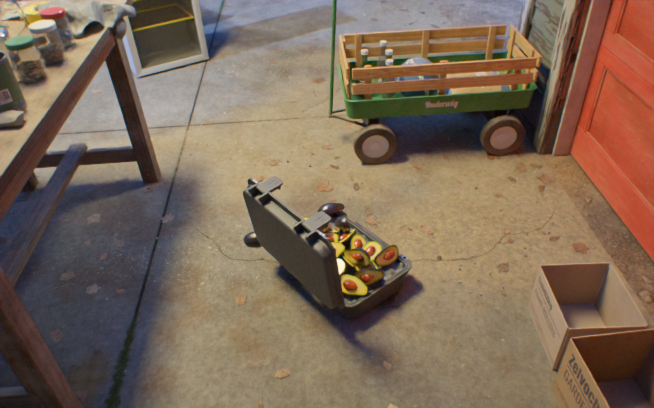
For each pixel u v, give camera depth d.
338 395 1.611
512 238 2.124
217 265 2.065
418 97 2.386
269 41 3.827
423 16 4.110
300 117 2.948
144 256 2.119
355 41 2.623
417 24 3.979
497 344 1.733
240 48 3.745
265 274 2.018
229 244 2.156
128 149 2.411
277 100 3.115
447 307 1.861
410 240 2.136
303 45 3.746
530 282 1.938
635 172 2.067
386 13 4.188
